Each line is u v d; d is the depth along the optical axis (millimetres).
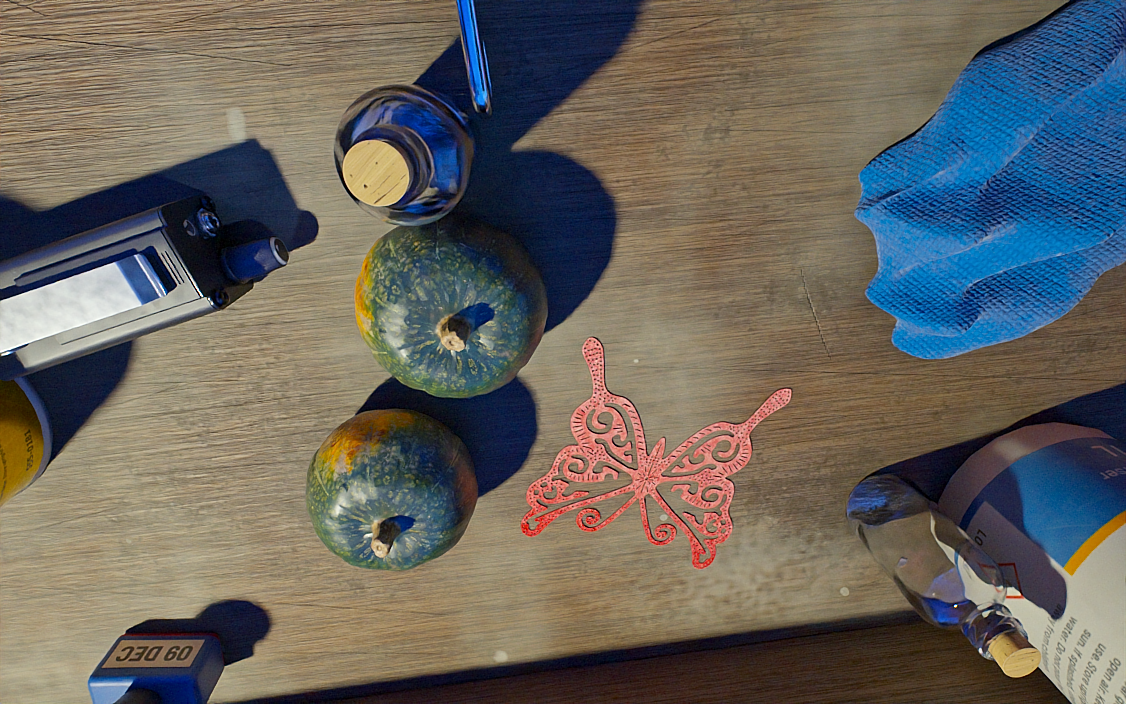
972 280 248
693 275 264
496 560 317
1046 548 257
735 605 344
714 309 272
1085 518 251
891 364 290
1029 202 228
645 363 279
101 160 227
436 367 219
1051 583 250
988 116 225
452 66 224
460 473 252
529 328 222
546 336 270
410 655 338
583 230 253
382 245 213
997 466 294
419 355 216
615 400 284
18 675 320
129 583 303
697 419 293
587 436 291
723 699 324
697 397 289
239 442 277
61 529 287
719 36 228
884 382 294
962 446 313
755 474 309
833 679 329
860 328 281
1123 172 218
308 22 215
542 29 222
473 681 348
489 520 306
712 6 224
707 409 292
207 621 316
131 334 220
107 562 297
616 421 289
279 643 326
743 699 323
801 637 355
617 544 319
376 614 324
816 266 268
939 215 234
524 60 226
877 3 228
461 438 286
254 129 227
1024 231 226
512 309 215
